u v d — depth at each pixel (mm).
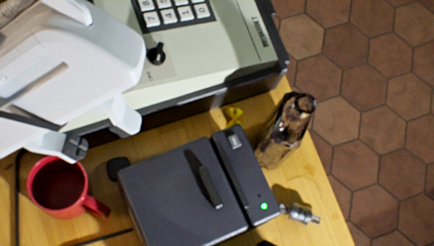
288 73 2070
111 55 388
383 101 2083
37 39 379
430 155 2052
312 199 989
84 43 379
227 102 992
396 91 2098
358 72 2100
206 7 887
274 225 971
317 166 1004
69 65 396
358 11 2161
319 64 2092
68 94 421
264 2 972
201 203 841
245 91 966
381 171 2018
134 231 944
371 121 2059
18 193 934
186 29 868
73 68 398
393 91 2097
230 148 872
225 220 838
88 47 381
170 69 837
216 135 874
